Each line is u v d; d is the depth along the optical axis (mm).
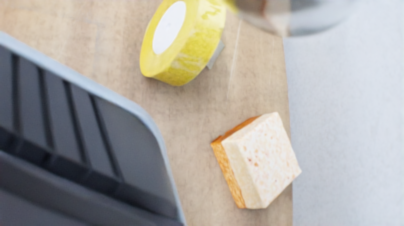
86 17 265
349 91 354
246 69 371
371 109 328
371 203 311
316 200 372
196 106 319
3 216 50
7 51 85
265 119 325
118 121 100
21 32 228
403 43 298
